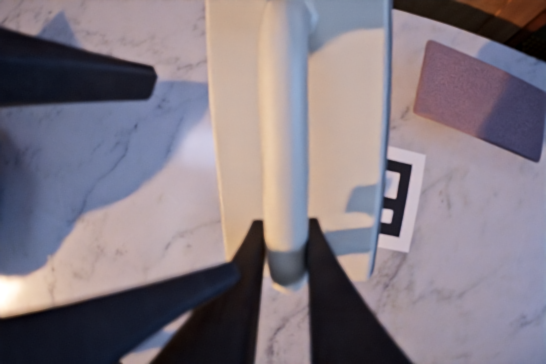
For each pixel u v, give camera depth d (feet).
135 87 0.252
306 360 0.816
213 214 0.873
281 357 0.821
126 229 0.884
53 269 0.887
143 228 0.881
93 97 0.236
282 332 0.829
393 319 0.813
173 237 0.873
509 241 0.810
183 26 0.938
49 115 0.942
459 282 0.810
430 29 0.889
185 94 0.913
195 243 0.868
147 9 0.956
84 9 0.979
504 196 0.824
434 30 0.888
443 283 0.813
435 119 0.702
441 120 0.697
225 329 0.192
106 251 0.881
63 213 0.903
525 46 2.827
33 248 0.899
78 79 0.214
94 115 0.928
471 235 0.821
